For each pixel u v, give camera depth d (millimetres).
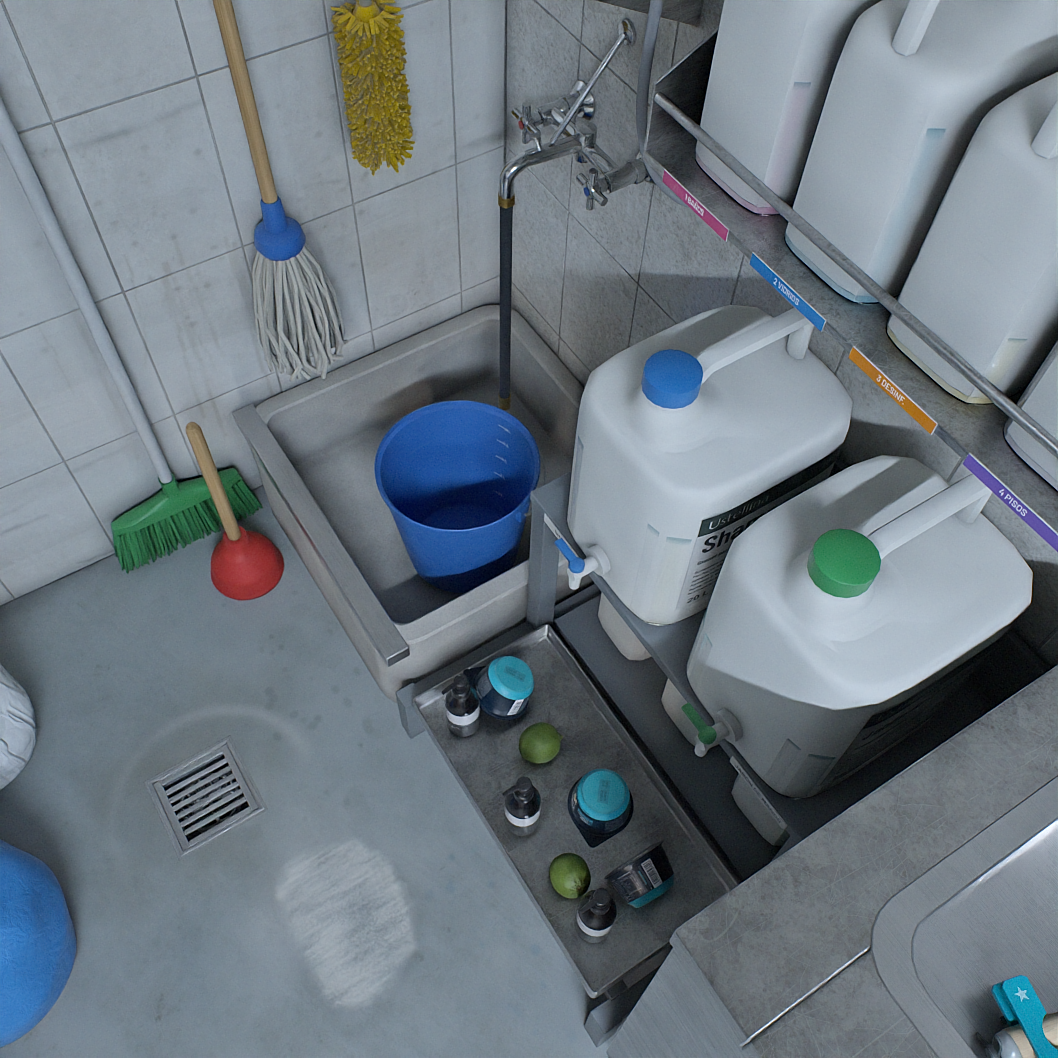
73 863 1756
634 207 1586
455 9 1601
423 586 1980
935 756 939
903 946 849
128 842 1776
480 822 1806
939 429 890
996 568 1116
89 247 1553
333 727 1894
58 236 1463
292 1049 1612
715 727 1276
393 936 1703
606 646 1816
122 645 1974
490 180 1901
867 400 1324
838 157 889
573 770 1710
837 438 1239
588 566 1397
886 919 860
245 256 1723
